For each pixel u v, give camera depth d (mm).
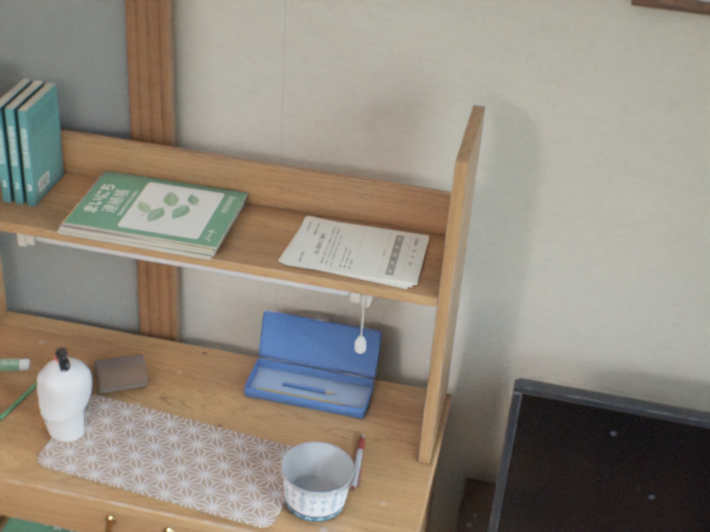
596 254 2029
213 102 2041
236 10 1939
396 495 1916
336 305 2212
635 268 2027
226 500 1880
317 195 1968
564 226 2015
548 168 1964
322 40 1933
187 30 1979
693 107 1852
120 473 1918
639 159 1919
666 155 1904
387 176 2041
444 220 1938
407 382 2271
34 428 2001
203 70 2012
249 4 1929
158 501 1874
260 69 1987
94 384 2108
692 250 1984
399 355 2241
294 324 2141
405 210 1945
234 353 2206
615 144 1914
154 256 1879
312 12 1911
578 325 2114
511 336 2160
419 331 2200
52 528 2339
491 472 2344
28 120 1877
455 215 1715
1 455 1942
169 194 1970
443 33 1880
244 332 2296
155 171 2015
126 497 1878
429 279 1842
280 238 1918
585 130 1913
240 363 2182
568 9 1814
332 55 1943
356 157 2035
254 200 2001
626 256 2018
